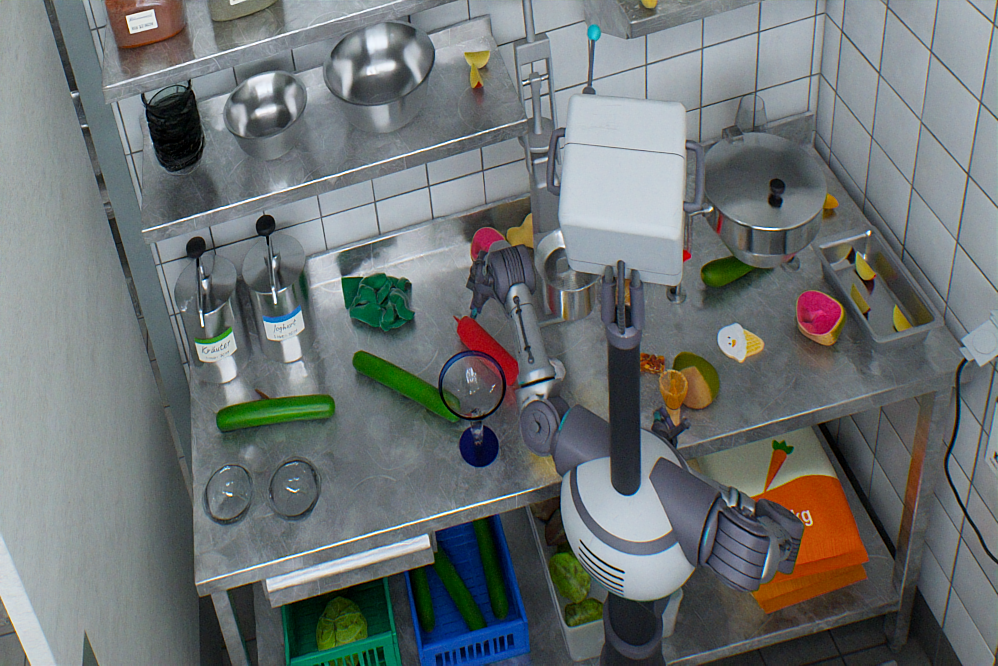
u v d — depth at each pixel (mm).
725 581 1672
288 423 2454
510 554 2856
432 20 2460
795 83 2651
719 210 2168
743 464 2695
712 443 2189
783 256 2133
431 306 2610
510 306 2005
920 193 2293
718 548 1682
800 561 2540
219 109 2482
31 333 1763
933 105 2188
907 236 2375
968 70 2053
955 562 2416
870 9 2364
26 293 1773
